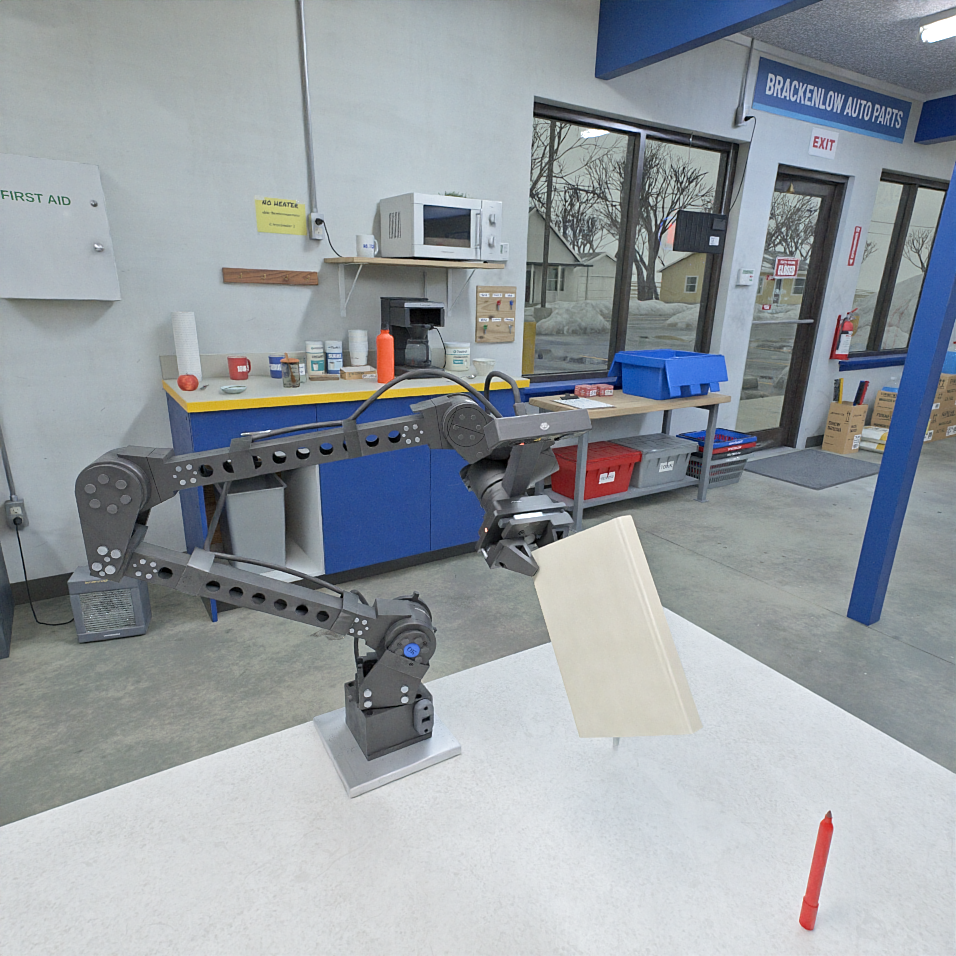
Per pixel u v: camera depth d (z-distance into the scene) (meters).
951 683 2.287
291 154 2.750
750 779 0.845
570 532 3.562
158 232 2.565
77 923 0.645
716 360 3.818
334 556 2.734
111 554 0.695
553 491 3.852
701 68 3.844
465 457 0.762
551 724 0.935
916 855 0.746
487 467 0.792
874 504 2.554
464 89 3.087
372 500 2.761
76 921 0.647
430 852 0.724
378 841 0.736
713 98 3.959
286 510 3.097
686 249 4.236
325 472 2.607
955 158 5.628
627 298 4.135
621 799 0.805
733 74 3.994
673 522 3.759
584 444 3.428
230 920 0.647
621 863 0.717
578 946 0.629
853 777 0.857
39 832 0.746
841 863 0.730
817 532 3.665
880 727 2.042
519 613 2.664
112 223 2.478
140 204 2.510
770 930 0.652
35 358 2.462
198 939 0.629
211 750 1.860
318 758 0.859
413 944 0.627
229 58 2.544
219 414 2.322
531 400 3.682
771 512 3.975
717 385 3.807
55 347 2.486
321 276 2.952
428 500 2.921
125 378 2.637
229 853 0.719
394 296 3.171
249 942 0.627
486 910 0.661
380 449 0.752
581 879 0.697
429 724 0.860
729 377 4.795
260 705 2.056
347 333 3.091
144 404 2.700
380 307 3.147
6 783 1.741
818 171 4.759
